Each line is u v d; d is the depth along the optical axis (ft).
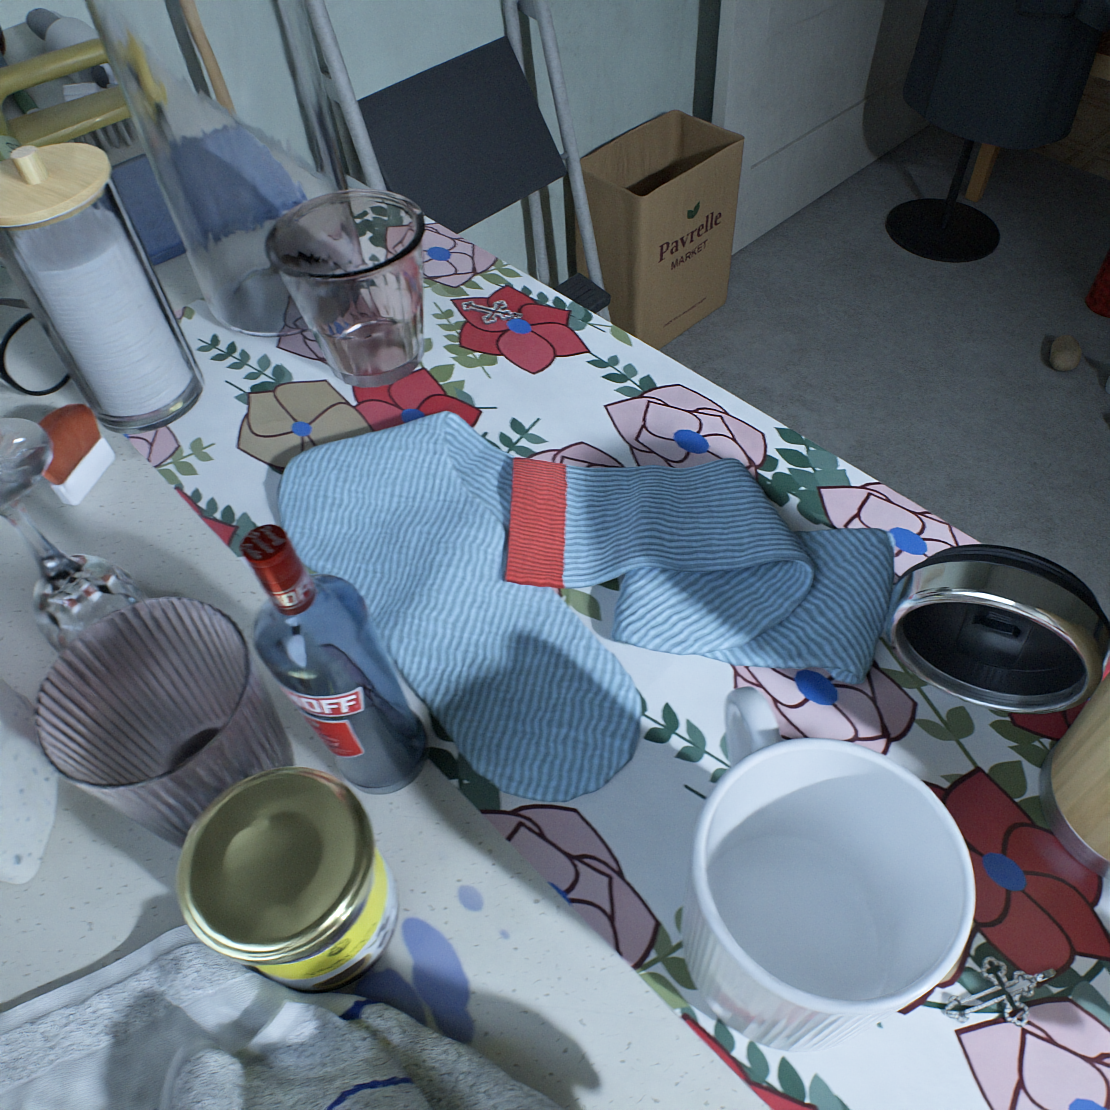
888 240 7.124
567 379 1.756
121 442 1.716
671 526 1.437
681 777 1.232
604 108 5.678
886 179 7.705
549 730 1.267
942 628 1.264
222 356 1.859
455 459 1.612
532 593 1.417
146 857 1.198
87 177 1.400
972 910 0.822
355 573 1.461
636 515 1.458
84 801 1.253
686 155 6.128
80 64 2.305
